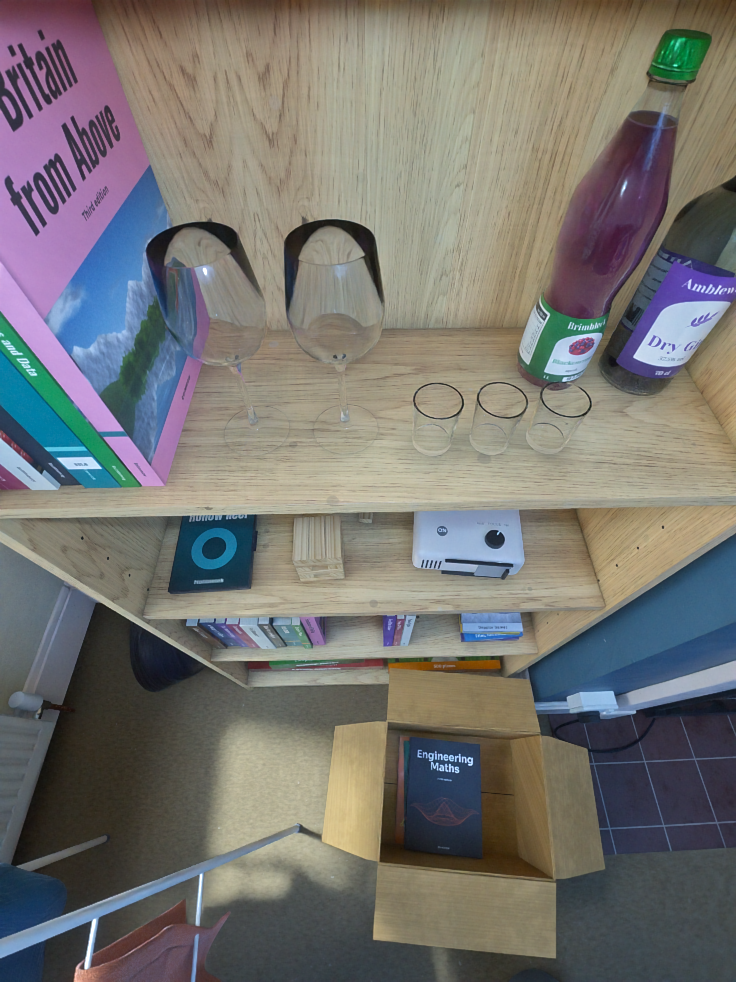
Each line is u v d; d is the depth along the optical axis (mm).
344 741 1051
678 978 973
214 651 982
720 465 427
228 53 330
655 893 1060
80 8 290
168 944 641
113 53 327
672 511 537
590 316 409
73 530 530
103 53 317
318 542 661
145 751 1236
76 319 289
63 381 300
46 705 1169
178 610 691
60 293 273
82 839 1121
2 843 979
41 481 399
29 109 246
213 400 477
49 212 263
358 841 927
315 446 441
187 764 1219
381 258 473
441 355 519
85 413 327
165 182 404
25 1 241
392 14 314
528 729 1030
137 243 368
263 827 1139
